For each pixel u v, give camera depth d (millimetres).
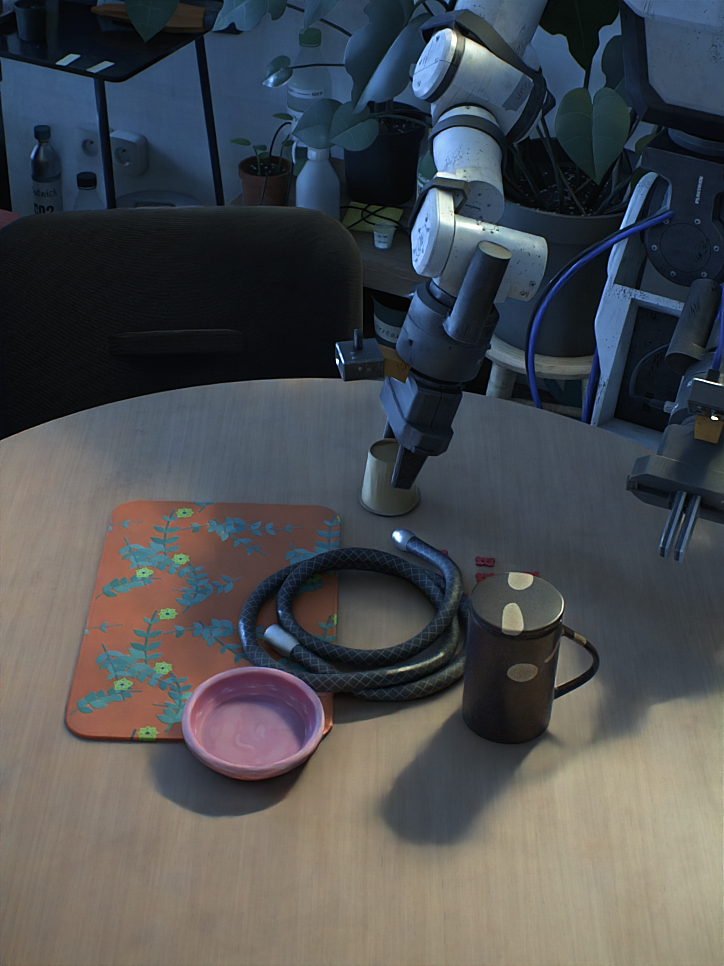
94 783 1487
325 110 2778
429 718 1567
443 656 1608
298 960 1336
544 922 1374
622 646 1657
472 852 1433
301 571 1695
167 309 2234
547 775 1510
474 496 1858
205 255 2216
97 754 1517
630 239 2006
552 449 1937
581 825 1462
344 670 1618
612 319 1999
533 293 1693
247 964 1331
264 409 1990
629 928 1371
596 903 1391
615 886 1407
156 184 3648
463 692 1556
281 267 2220
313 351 2257
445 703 1584
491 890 1400
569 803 1483
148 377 2264
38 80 3651
